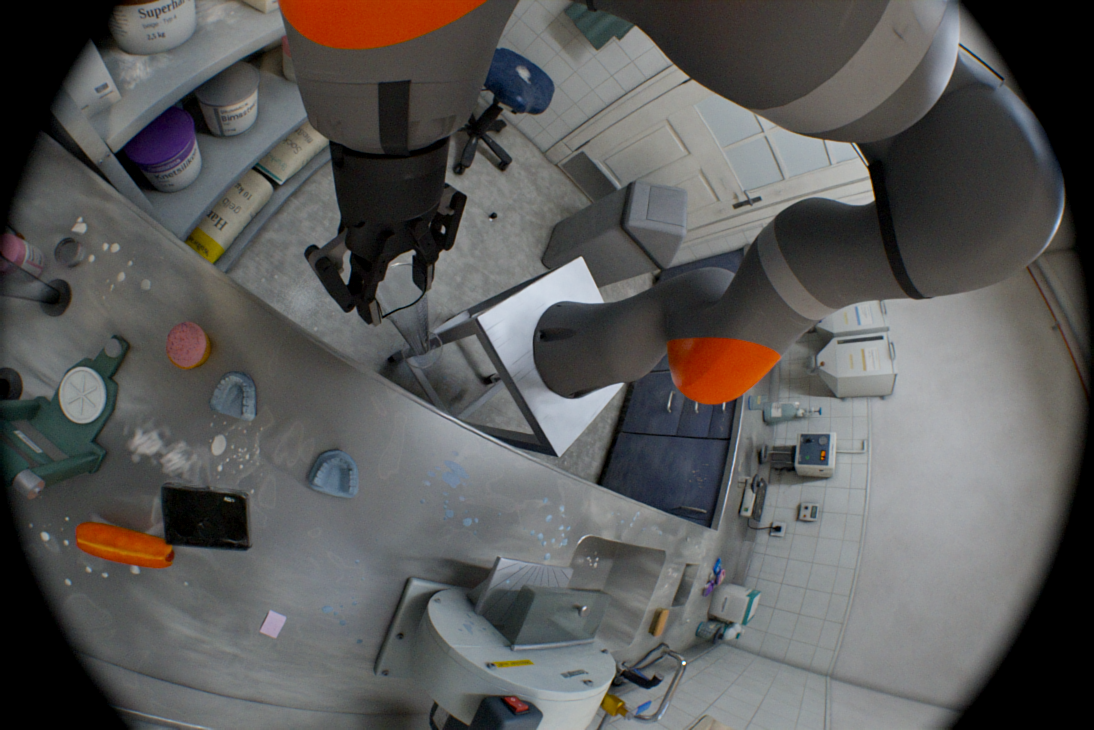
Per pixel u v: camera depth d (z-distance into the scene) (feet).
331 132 0.362
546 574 1.558
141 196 0.909
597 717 1.751
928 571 2.229
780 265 0.908
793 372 6.054
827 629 2.965
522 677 0.837
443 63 0.312
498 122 5.256
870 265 0.581
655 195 4.604
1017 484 1.581
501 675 0.814
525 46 4.233
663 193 4.604
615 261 5.406
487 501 1.810
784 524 4.610
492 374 5.186
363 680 1.130
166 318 0.833
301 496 1.182
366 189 0.485
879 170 0.474
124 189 0.761
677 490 5.020
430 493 1.600
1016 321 2.157
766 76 0.279
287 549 1.087
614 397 7.181
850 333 4.631
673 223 4.341
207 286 0.965
